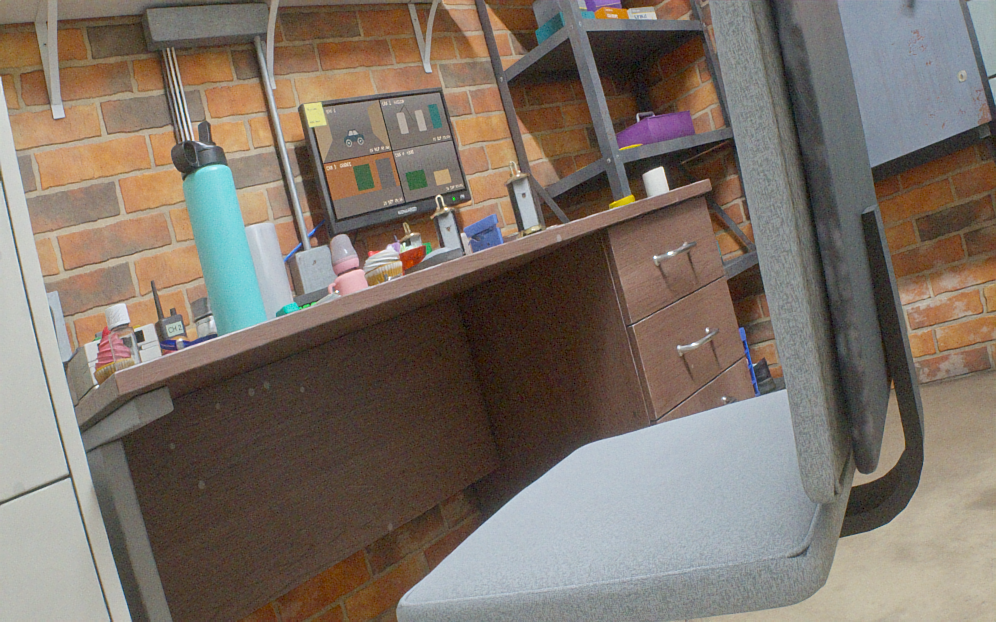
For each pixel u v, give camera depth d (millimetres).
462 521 1966
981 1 1482
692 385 1593
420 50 2157
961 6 1801
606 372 1563
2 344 808
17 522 786
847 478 629
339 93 1948
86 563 828
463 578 704
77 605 812
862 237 600
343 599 1701
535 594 629
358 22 2030
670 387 1538
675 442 890
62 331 1356
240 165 1723
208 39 1685
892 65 1953
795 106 489
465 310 1860
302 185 1827
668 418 1516
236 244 997
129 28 1591
